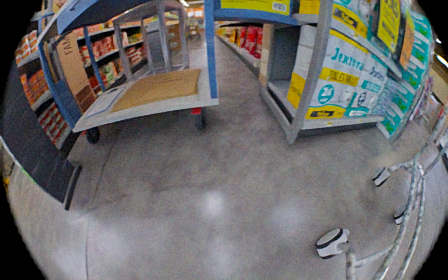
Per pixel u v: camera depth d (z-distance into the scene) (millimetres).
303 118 509
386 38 178
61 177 298
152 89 612
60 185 275
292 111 610
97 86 912
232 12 334
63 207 244
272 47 662
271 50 684
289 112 667
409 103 335
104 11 235
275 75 840
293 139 601
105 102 604
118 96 647
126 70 820
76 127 452
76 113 483
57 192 238
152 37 1781
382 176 346
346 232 247
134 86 685
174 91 570
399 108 460
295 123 543
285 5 333
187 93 548
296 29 599
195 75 707
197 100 532
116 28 537
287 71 822
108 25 825
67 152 522
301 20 357
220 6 332
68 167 371
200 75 744
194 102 530
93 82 909
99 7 171
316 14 270
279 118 700
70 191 333
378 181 367
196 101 529
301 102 476
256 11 355
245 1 326
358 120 581
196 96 556
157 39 1835
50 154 237
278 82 822
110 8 244
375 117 612
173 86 613
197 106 546
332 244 219
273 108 760
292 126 571
